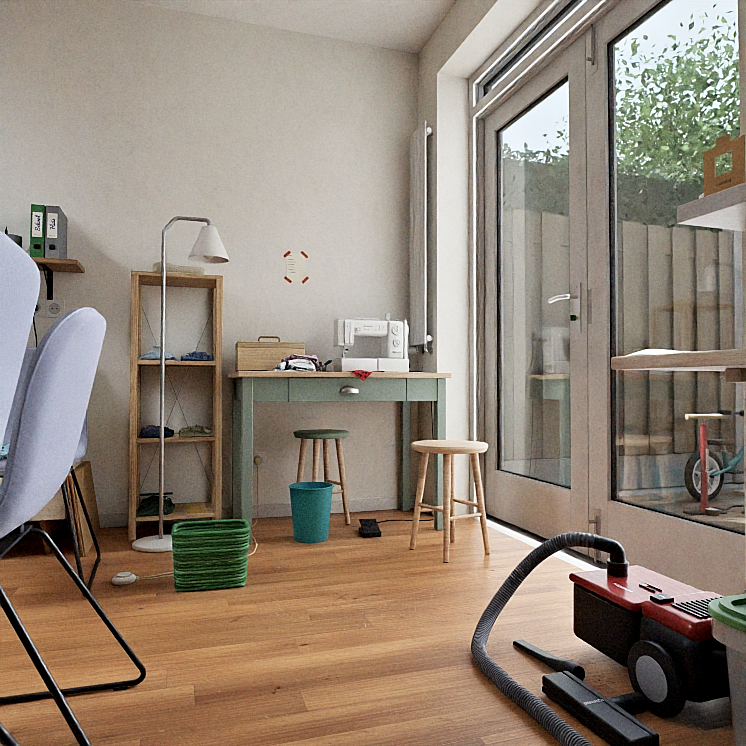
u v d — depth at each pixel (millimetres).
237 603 1891
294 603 1893
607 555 2248
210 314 3056
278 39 3196
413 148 3331
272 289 3162
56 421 970
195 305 3040
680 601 1321
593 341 2336
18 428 893
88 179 2897
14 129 2802
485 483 3149
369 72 3351
